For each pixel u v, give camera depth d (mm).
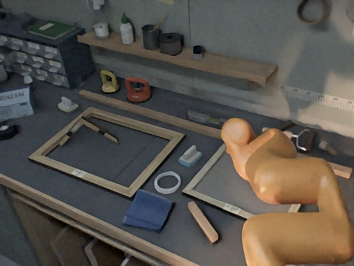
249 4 1451
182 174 1476
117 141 1619
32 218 1862
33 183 1496
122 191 1405
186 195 1385
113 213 1358
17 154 1631
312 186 721
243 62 1570
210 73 1716
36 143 1677
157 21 1704
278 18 1425
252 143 1008
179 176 1470
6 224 1883
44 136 1710
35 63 1996
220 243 1236
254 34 1508
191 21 1617
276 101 1626
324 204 711
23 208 1797
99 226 1345
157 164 1497
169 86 1907
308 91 1527
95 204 1394
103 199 1410
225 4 1499
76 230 1992
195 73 1758
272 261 627
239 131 1014
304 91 1535
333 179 713
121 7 1760
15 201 1746
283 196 730
